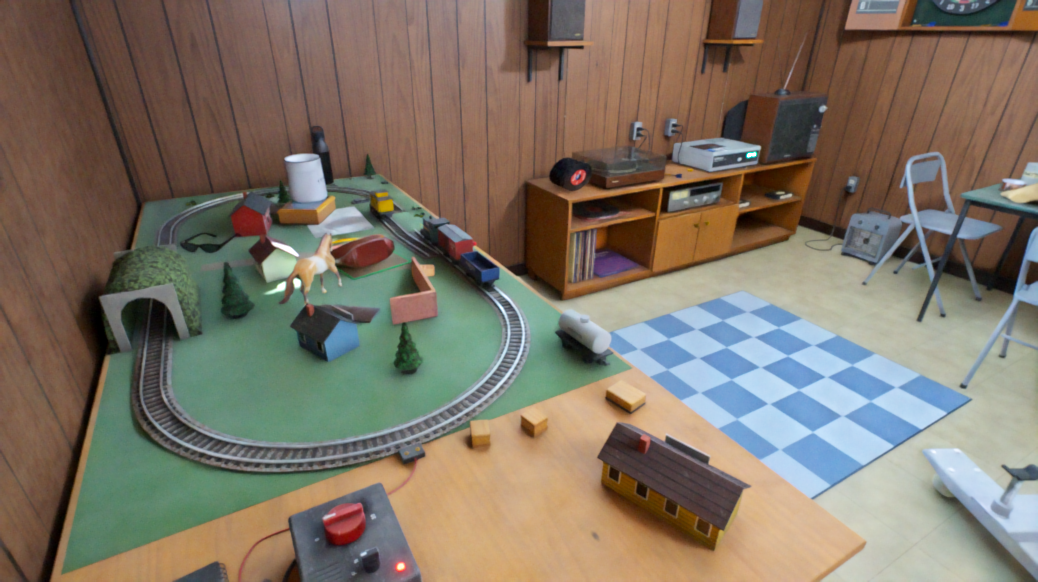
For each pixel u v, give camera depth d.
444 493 0.832
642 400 1.017
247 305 1.322
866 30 3.534
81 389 1.046
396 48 2.469
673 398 1.048
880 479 1.855
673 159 3.493
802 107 3.383
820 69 3.850
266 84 2.271
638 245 3.312
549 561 0.726
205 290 1.466
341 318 1.155
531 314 1.352
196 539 0.755
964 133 3.195
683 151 3.403
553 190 2.896
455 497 0.825
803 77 3.947
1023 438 2.045
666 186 3.046
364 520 0.686
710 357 2.529
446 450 0.916
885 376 2.397
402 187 2.756
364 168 2.620
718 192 3.365
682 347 2.607
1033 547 1.443
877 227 3.463
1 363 0.760
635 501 0.814
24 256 0.934
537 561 0.726
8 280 0.848
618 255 3.435
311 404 1.025
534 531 0.770
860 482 1.843
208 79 2.164
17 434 0.755
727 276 3.373
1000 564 1.562
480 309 1.375
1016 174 3.028
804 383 2.347
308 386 1.077
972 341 2.681
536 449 0.919
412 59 2.524
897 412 2.172
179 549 0.741
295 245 1.771
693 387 2.317
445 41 2.566
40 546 0.741
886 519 1.704
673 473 0.767
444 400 1.038
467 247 1.557
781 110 3.296
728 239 3.508
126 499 0.818
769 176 3.973
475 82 2.722
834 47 3.733
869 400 2.241
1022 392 2.305
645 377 1.111
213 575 0.693
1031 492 1.806
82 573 0.707
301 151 2.447
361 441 0.927
